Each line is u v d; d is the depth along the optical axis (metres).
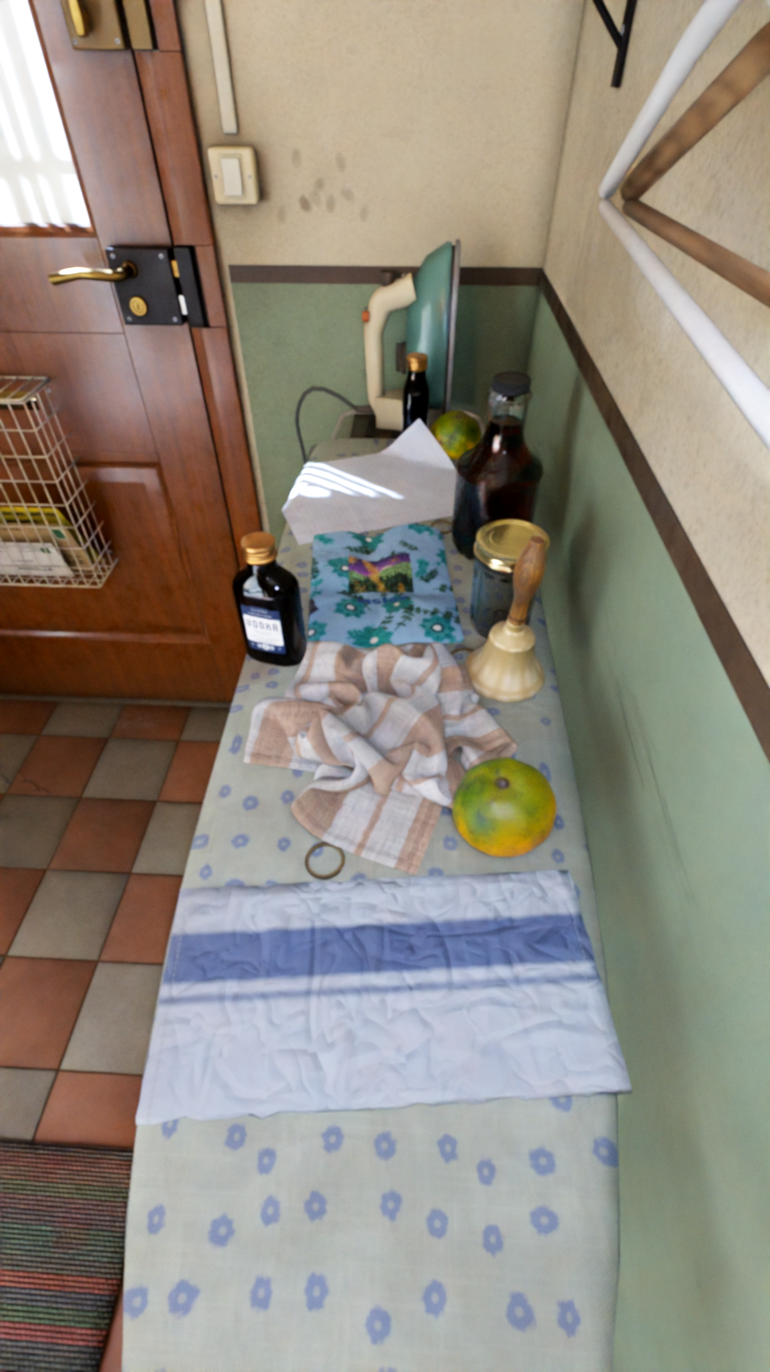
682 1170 0.405
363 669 0.596
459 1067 0.381
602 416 0.637
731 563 0.372
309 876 0.475
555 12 0.789
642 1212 0.466
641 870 0.492
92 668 1.716
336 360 1.103
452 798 0.512
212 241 0.974
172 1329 0.306
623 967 0.523
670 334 0.475
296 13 0.802
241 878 0.474
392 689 0.603
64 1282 0.943
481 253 0.978
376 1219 0.334
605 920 0.573
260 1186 0.344
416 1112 0.368
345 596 0.710
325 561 0.756
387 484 0.910
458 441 0.923
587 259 0.721
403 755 0.519
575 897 0.459
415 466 0.950
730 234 0.388
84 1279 0.945
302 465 1.250
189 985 0.416
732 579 0.370
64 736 1.713
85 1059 1.159
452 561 0.772
